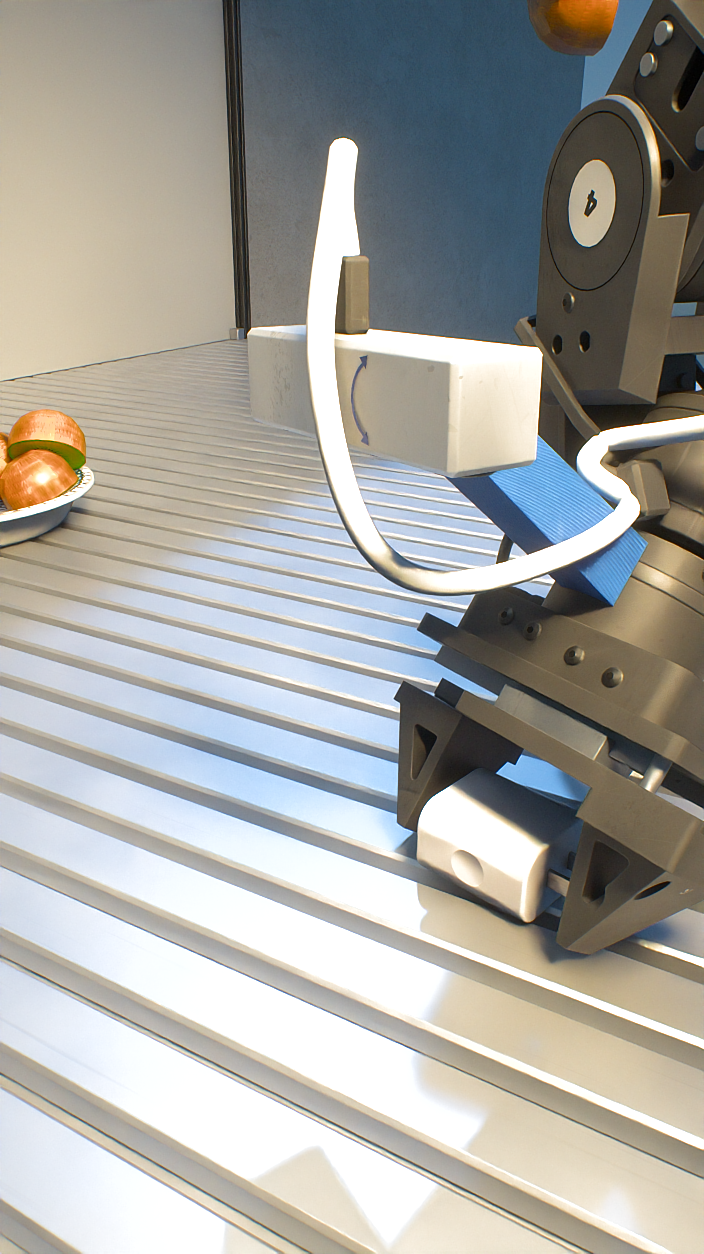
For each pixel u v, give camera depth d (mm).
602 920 275
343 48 2229
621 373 283
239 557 639
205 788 387
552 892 320
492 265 3307
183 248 1515
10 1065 269
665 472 299
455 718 340
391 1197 228
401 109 2528
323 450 225
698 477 293
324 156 2247
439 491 788
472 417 198
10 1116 248
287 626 535
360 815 370
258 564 630
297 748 415
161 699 456
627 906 271
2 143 1192
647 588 293
